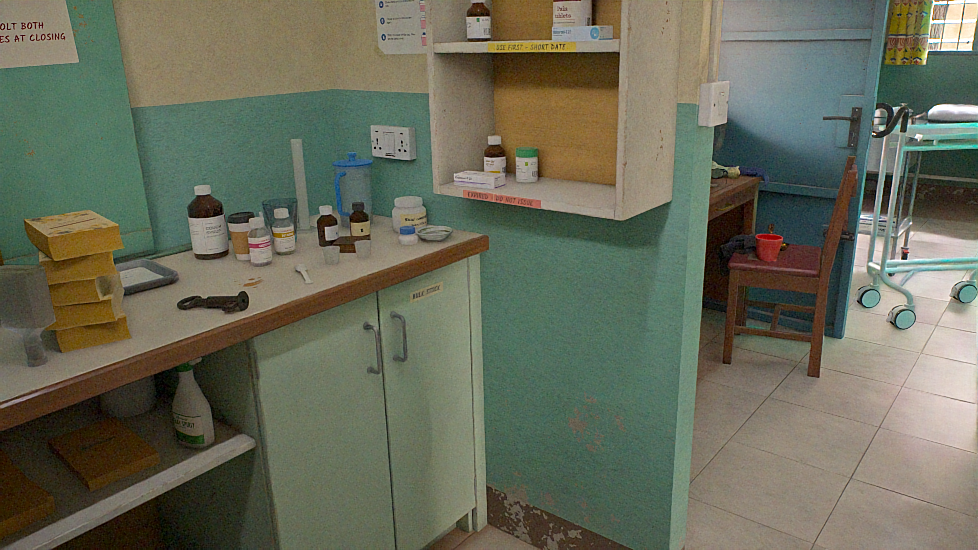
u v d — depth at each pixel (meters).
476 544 2.135
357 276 1.617
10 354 1.253
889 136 3.489
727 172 3.228
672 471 1.760
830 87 3.240
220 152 1.916
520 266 1.887
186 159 1.846
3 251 1.529
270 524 1.578
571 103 1.663
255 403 1.491
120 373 1.207
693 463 2.507
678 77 1.497
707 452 2.570
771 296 3.656
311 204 2.176
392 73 1.990
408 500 1.901
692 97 1.495
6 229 1.526
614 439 1.843
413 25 1.900
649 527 1.847
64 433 1.559
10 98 1.491
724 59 3.517
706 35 1.472
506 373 2.015
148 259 1.702
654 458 1.783
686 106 1.507
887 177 6.292
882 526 2.170
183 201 1.860
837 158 3.293
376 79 2.033
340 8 2.049
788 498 2.309
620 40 1.324
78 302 1.246
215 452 1.474
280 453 1.541
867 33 3.062
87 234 1.228
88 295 1.248
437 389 1.914
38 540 1.225
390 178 2.100
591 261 1.749
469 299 1.959
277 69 2.006
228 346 1.362
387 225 2.047
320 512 1.661
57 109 1.562
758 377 3.112
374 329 1.650
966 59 5.738
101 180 1.659
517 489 2.106
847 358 3.269
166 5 1.740
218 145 1.908
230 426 1.573
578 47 1.381
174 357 1.278
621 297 1.723
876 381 3.052
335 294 1.541
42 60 1.523
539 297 1.875
